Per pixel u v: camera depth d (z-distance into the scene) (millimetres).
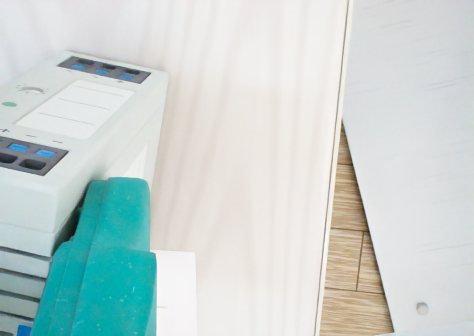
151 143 201
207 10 199
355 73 1027
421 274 1133
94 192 137
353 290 1175
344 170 1099
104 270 117
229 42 202
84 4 203
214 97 208
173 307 237
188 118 212
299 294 229
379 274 1158
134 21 203
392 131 1052
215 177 218
